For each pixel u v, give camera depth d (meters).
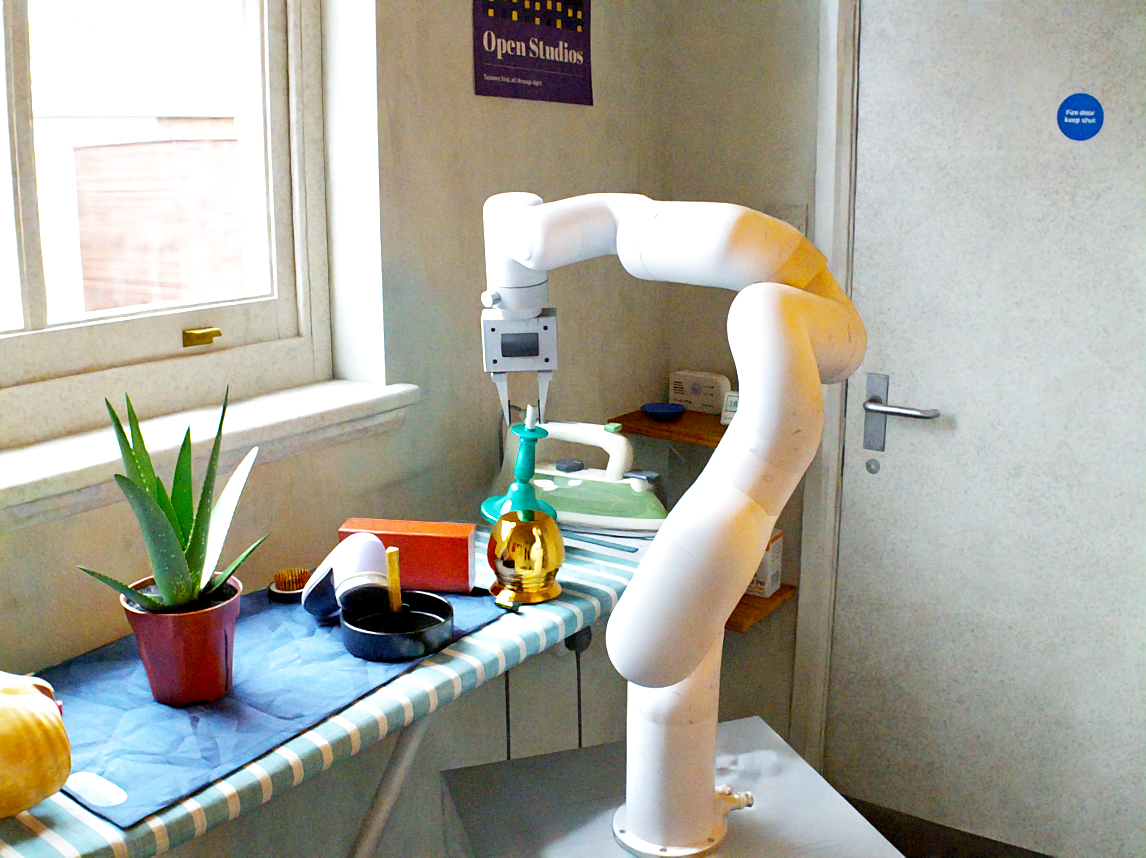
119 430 0.968
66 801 0.878
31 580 1.157
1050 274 1.747
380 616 1.250
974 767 1.984
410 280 1.585
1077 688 1.845
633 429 2.015
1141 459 1.716
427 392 1.647
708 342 2.145
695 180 2.092
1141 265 1.660
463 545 1.321
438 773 1.782
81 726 1.000
